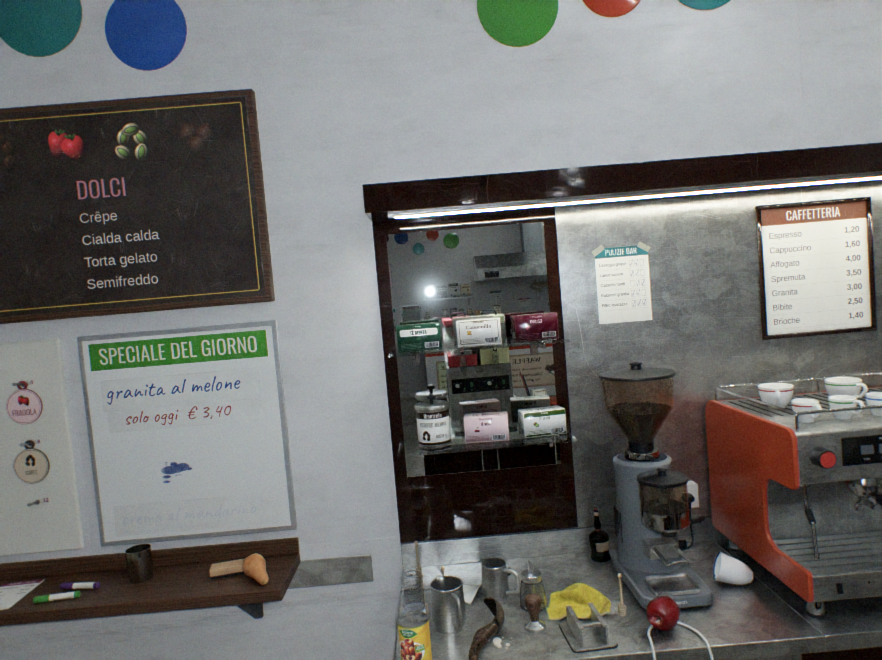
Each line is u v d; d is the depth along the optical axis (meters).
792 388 1.786
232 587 1.804
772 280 1.984
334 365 1.998
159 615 2.031
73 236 1.929
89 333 1.979
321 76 1.950
